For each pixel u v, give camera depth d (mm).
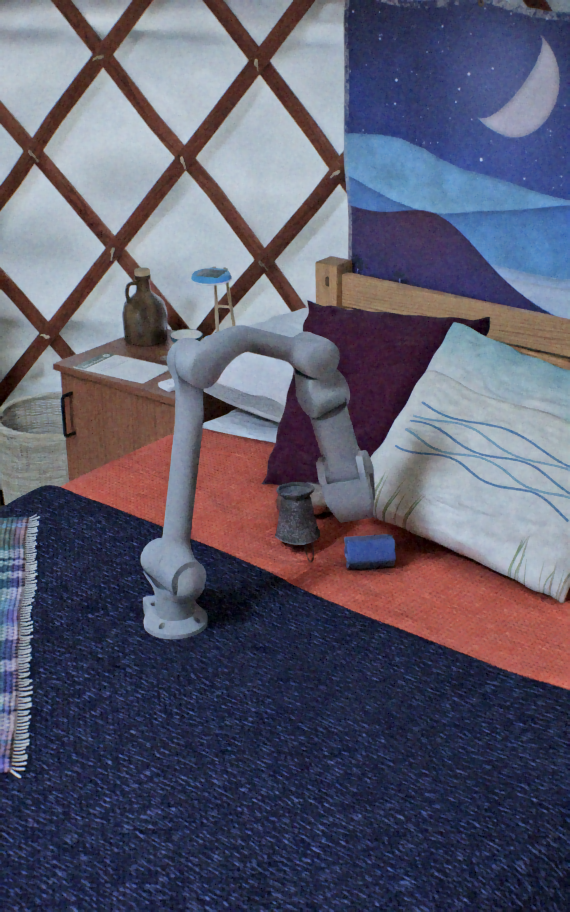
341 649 2466
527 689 2339
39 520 2922
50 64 3901
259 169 3835
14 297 4138
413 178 3498
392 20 3421
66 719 2294
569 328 3312
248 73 3694
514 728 2251
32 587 2666
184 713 2303
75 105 3929
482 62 3298
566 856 2006
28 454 3892
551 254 3350
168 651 2470
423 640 2479
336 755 2196
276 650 2467
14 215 4087
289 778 2147
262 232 3902
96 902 1914
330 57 3650
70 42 3866
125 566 2742
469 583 2682
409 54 3414
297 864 1976
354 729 2256
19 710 2318
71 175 4007
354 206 3651
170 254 4013
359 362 3009
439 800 2095
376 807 2083
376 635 2496
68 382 3729
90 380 3656
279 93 3695
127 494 3050
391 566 2740
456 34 3323
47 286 4139
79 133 3953
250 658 2445
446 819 2056
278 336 2464
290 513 2764
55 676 2406
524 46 3230
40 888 1941
